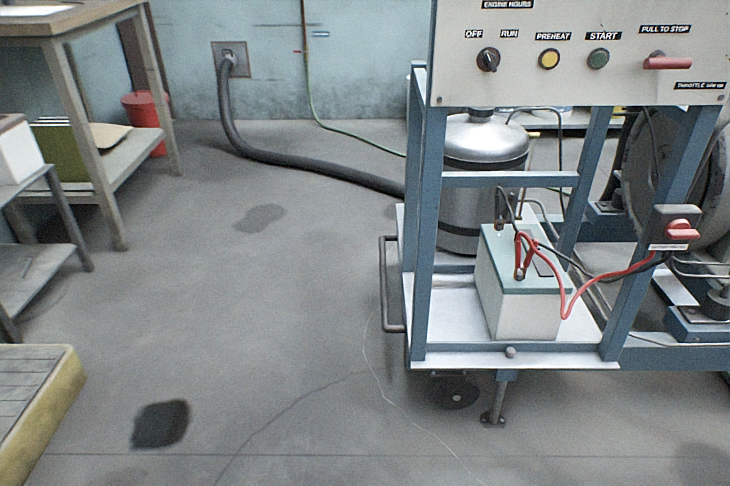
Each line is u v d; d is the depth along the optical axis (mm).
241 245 2292
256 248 2270
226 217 2510
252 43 3410
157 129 2764
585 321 1403
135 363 1687
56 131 2061
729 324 1312
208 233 2383
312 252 2238
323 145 3295
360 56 3451
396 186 2635
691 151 940
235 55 3477
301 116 3704
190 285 2045
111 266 2163
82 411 1524
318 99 3628
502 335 1311
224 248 2273
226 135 3155
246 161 3089
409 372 1641
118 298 1979
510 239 1397
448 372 1385
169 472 1352
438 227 1650
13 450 1288
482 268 1452
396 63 3475
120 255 2234
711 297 1299
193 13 3305
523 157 1508
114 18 2177
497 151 1449
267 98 3629
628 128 1708
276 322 1852
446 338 1352
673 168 974
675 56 832
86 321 1867
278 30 3360
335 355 1709
